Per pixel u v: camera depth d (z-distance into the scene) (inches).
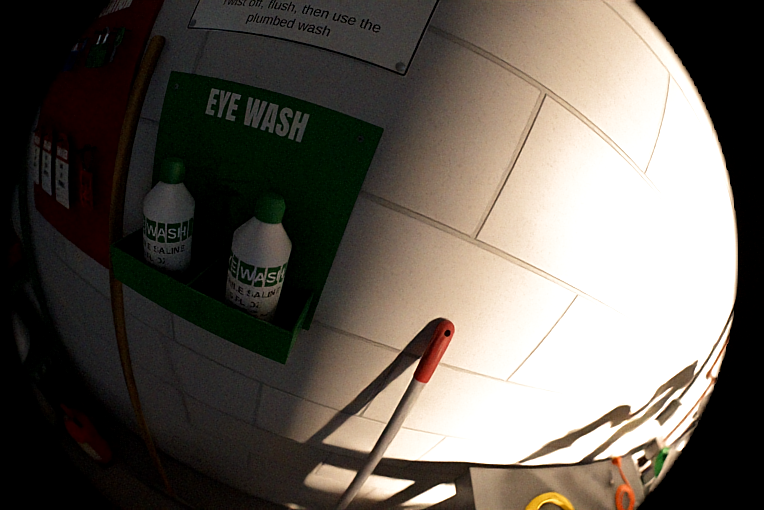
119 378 23.41
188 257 12.51
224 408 21.30
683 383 17.90
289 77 10.17
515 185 11.40
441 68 9.62
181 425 25.33
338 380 17.61
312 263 13.74
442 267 13.44
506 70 9.29
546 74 9.05
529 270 13.11
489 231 12.45
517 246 12.63
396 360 16.36
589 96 9.07
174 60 9.65
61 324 21.87
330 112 10.64
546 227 12.06
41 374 21.61
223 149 11.54
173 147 11.55
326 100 10.56
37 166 10.93
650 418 20.74
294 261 13.78
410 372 16.75
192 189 12.49
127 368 15.36
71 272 16.82
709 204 9.41
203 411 22.34
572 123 9.81
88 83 9.24
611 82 8.46
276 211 10.44
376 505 30.55
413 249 13.16
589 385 16.91
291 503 34.55
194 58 9.68
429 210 12.29
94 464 21.38
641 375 16.56
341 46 9.46
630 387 17.25
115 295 13.08
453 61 9.43
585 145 10.12
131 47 8.66
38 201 13.37
